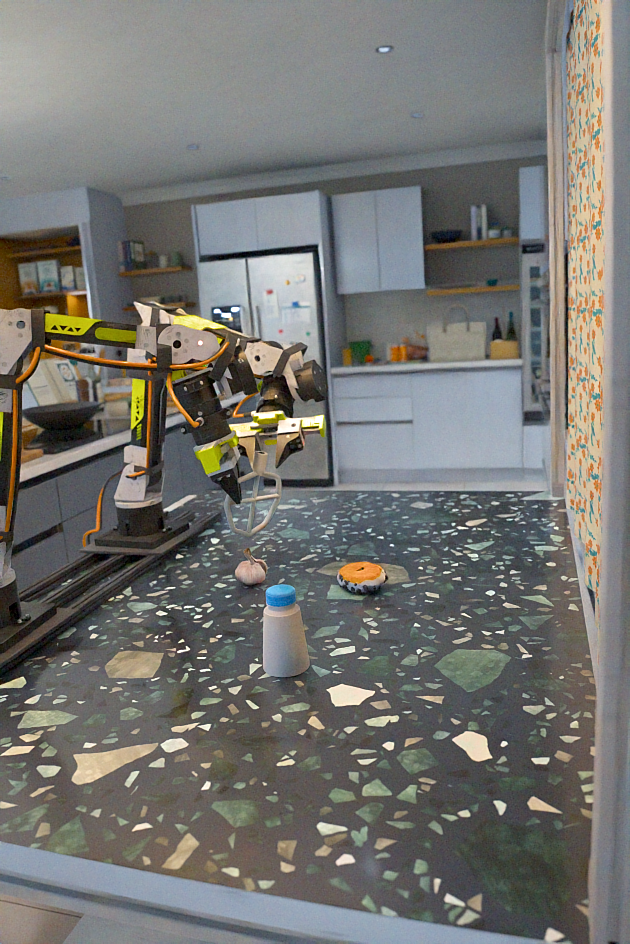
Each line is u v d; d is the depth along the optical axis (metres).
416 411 5.319
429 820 0.631
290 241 5.266
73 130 4.049
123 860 0.606
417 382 5.269
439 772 0.697
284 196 5.204
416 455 5.392
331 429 5.470
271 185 5.813
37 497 2.198
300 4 2.620
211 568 1.333
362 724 0.790
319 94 3.741
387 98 3.894
